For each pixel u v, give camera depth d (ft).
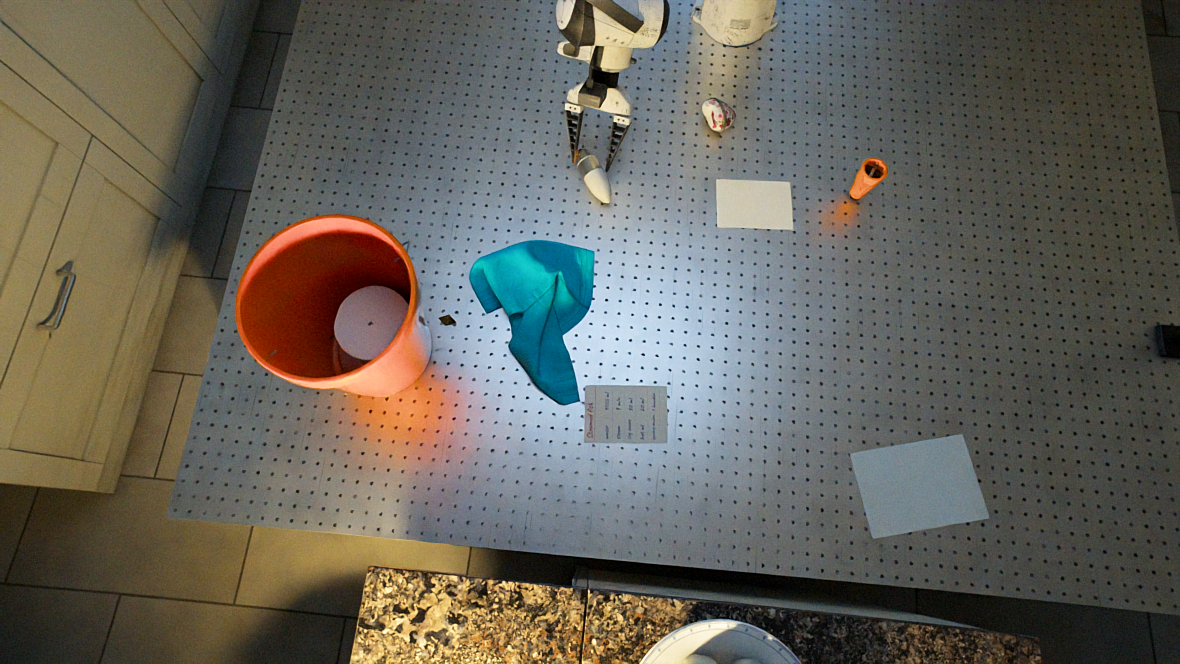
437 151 4.432
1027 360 4.069
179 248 6.587
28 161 4.681
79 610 5.772
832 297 4.171
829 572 3.712
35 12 4.641
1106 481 3.870
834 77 4.629
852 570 3.716
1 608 5.774
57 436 5.154
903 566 3.725
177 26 5.997
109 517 5.989
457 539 3.741
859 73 4.641
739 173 4.409
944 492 3.839
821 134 4.500
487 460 3.866
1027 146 4.490
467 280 4.177
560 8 3.405
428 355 3.946
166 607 5.783
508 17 4.743
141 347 6.192
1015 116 4.555
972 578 3.711
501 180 4.376
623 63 3.876
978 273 4.227
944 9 4.801
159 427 6.219
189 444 3.873
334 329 3.729
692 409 3.962
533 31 4.711
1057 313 4.157
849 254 4.254
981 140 4.500
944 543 3.762
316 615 5.776
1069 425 3.959
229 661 5.668
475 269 4.152
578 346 4.064
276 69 7.338
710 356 4.055
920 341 4.096
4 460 4.704
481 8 4.763
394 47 4.661
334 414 3.931
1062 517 3.810
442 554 5.929
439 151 4.432
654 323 4.110
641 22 3.431
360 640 2.978
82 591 5.815
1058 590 3.700
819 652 2.985
